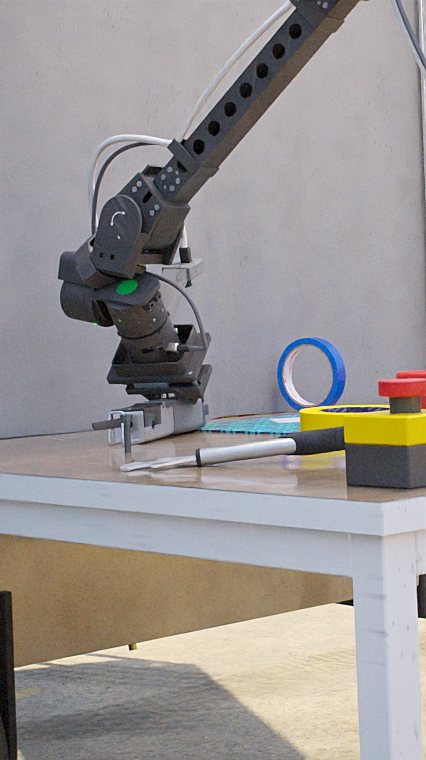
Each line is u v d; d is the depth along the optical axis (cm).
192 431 194.6
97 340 204.5
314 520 122.5
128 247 177.2
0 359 196.3
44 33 199.4
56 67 200.5
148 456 162.9
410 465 124.7
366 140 235.5
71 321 201.7
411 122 241.5
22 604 208.9
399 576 120.2
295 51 168.2
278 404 224.4
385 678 119.6
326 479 134.5
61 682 471.0
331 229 232.2
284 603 239.1
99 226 179.1
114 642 219.1
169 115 211.4
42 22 199.3
